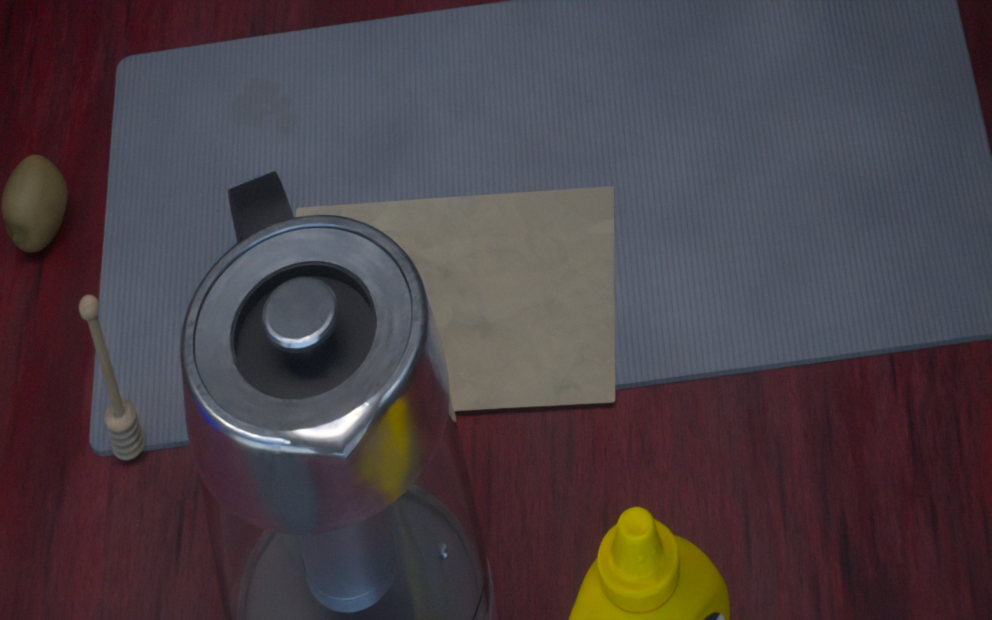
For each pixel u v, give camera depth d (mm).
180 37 1670
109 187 1587
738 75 1580
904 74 1564
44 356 1514
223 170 1584
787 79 1573
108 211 1575
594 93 1585
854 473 1391
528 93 1592
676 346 1455
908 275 1466
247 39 1654
